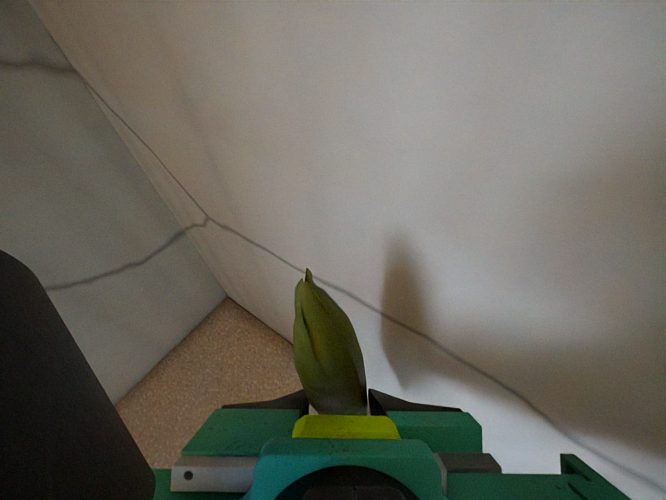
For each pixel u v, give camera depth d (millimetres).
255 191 163
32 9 174
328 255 163
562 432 142
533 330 106
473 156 75
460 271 108
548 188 70
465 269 106
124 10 122
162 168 233
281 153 124
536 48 54
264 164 138
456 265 107
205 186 204
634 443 115
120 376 363
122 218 276
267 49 91
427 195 93
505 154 70
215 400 375
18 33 174
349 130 94
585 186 65
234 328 439
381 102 81
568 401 122
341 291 187
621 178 60
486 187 79
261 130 122
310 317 97
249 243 231
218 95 123
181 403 373
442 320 138
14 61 177
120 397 379
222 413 115
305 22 78
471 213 88
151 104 167
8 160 194
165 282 356
